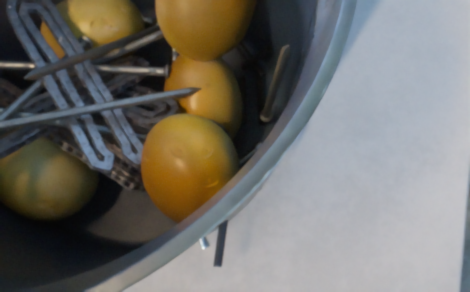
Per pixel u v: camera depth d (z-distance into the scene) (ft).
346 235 1.290
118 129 1.084
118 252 1.168
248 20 1.161
